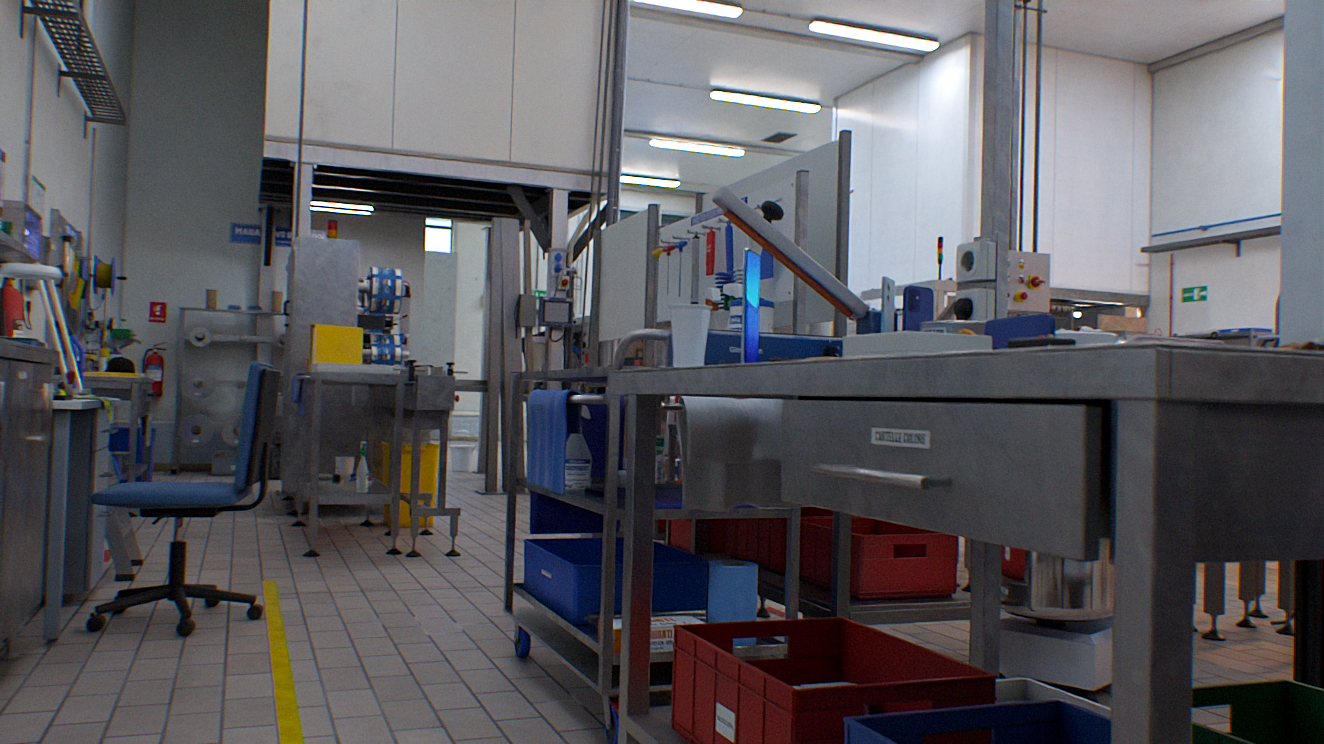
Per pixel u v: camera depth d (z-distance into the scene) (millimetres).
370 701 2837
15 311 4970
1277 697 1460
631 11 11622
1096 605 2990
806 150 17900
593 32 9401
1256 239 11611
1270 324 11414
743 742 1467
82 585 3946
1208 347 768
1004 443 910
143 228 10487
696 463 2016
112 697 2804
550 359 9211
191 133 10655
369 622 3818
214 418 10688
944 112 12494
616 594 2930
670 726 1748
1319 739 1417
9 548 2752
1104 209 12743
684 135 17137
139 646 3365
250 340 10633
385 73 8758
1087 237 12645
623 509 2508
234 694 2865
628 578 1816
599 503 2847
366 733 2568
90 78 6725
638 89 14689
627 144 17847
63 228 6777
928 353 1005
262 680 3012
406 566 5092
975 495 943
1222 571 3955
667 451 4065
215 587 4011
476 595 4399
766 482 2057
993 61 2113
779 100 14829
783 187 2769
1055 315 14447
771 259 2752
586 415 3150
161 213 10547
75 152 7420
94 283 7805
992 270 2072
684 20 11848
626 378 1788
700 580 3018
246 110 10841
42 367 3104
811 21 11804
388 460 6589
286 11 8492
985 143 2127
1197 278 12312
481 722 2682
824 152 2872
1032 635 3108
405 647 3456
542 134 9222
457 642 3547
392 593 4389
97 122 8413
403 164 8798
